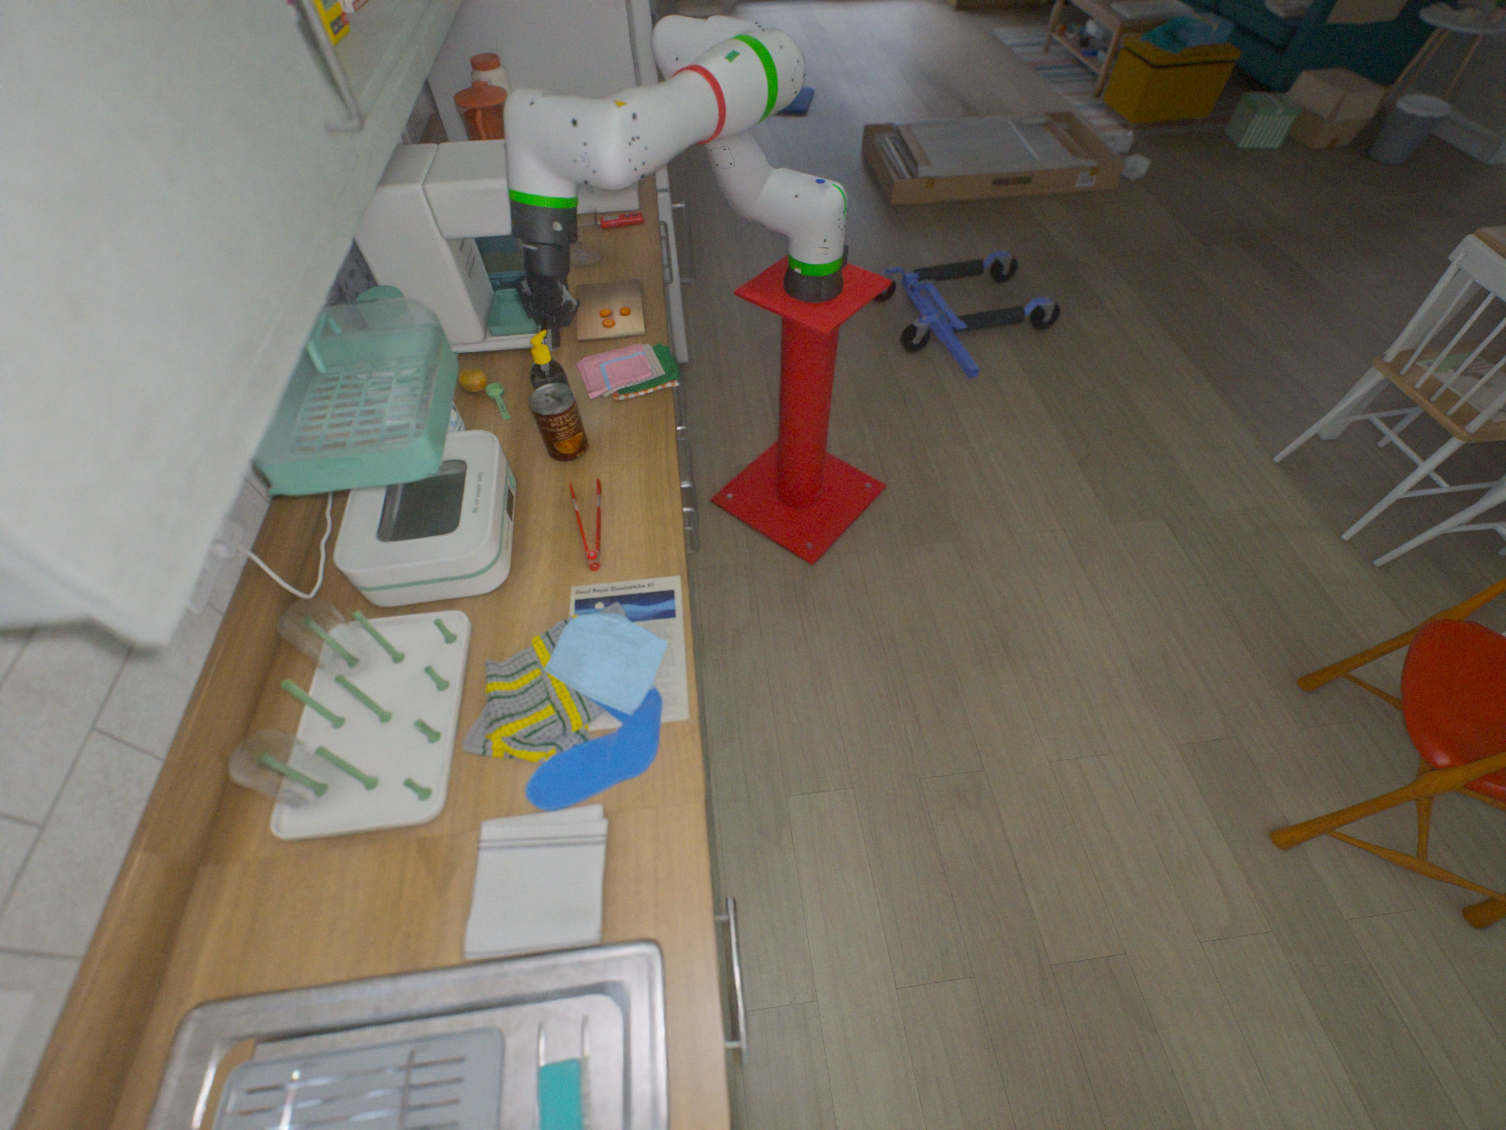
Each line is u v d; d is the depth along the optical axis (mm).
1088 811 1673
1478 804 1672
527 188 952
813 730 1809
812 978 1467
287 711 885
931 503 2292
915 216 3483
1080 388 2645
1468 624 1443
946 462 2409
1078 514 2255
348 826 791
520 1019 683
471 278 1270
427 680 905
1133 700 1850
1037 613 2022
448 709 879
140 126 424
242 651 875
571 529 1066
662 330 1384
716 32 1105
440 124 1931
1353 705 1833
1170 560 2135
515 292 1396
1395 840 1623
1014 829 1649
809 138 4073
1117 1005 1431
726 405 2609
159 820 722
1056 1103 1335
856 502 2283
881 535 2211
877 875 1590
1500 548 2148
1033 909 1543
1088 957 1485
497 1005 688
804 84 4599
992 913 1539
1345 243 3272
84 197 378
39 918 603
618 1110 639
